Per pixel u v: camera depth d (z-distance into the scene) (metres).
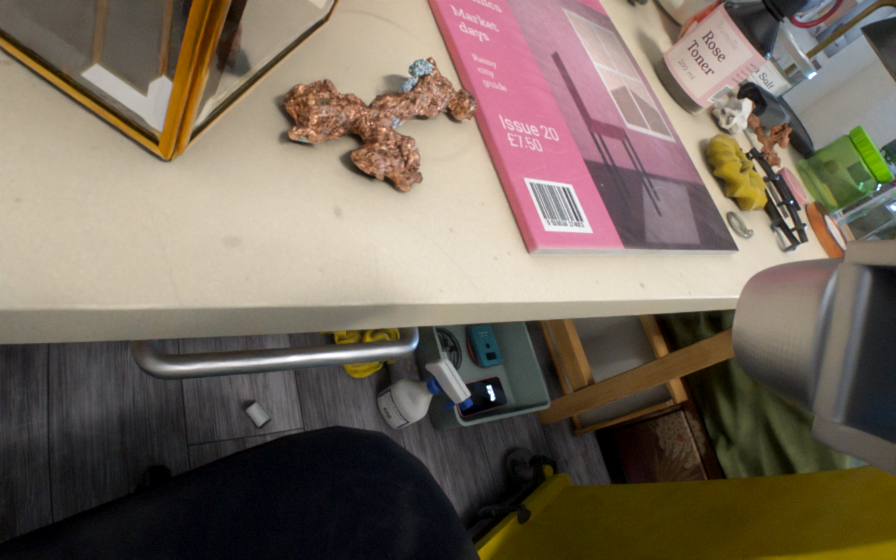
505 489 1.049
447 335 1.118
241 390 0.832
